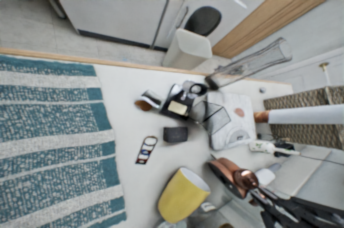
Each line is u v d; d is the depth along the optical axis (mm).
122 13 804
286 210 172
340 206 311
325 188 381
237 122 381
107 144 220
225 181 271
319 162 521
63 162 189
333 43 1055
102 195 205
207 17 1202
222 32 1108
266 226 148
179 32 918
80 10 752
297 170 478
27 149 172
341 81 1054
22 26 823
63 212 180
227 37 1398
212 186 332
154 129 274
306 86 1251
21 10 832
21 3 838
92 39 1024
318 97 380
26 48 818
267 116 427
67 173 189
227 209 326
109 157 219
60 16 923
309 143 432
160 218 250
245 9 851
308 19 1165
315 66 1172
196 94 211
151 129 270
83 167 200
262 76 1609
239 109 391
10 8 807
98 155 211
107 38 1037
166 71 314
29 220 163
